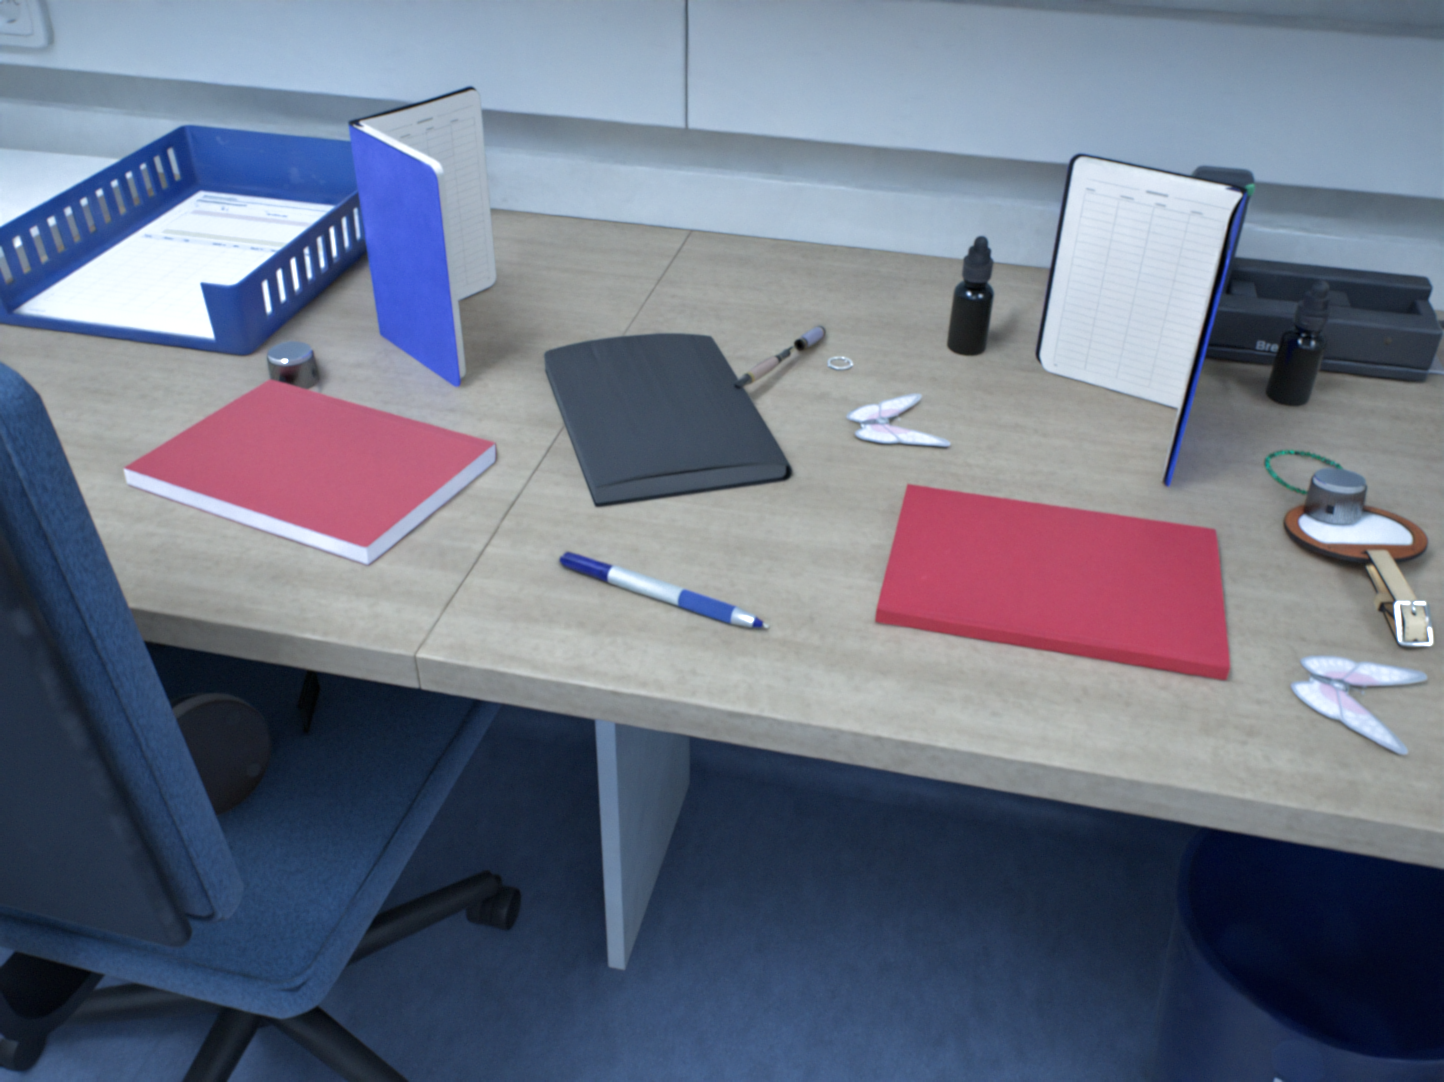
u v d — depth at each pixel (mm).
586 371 1027
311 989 945
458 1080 1372
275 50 1278
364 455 931
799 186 1266
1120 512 919
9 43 1325
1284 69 1088
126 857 767
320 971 952
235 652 814
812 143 1260
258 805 1057
